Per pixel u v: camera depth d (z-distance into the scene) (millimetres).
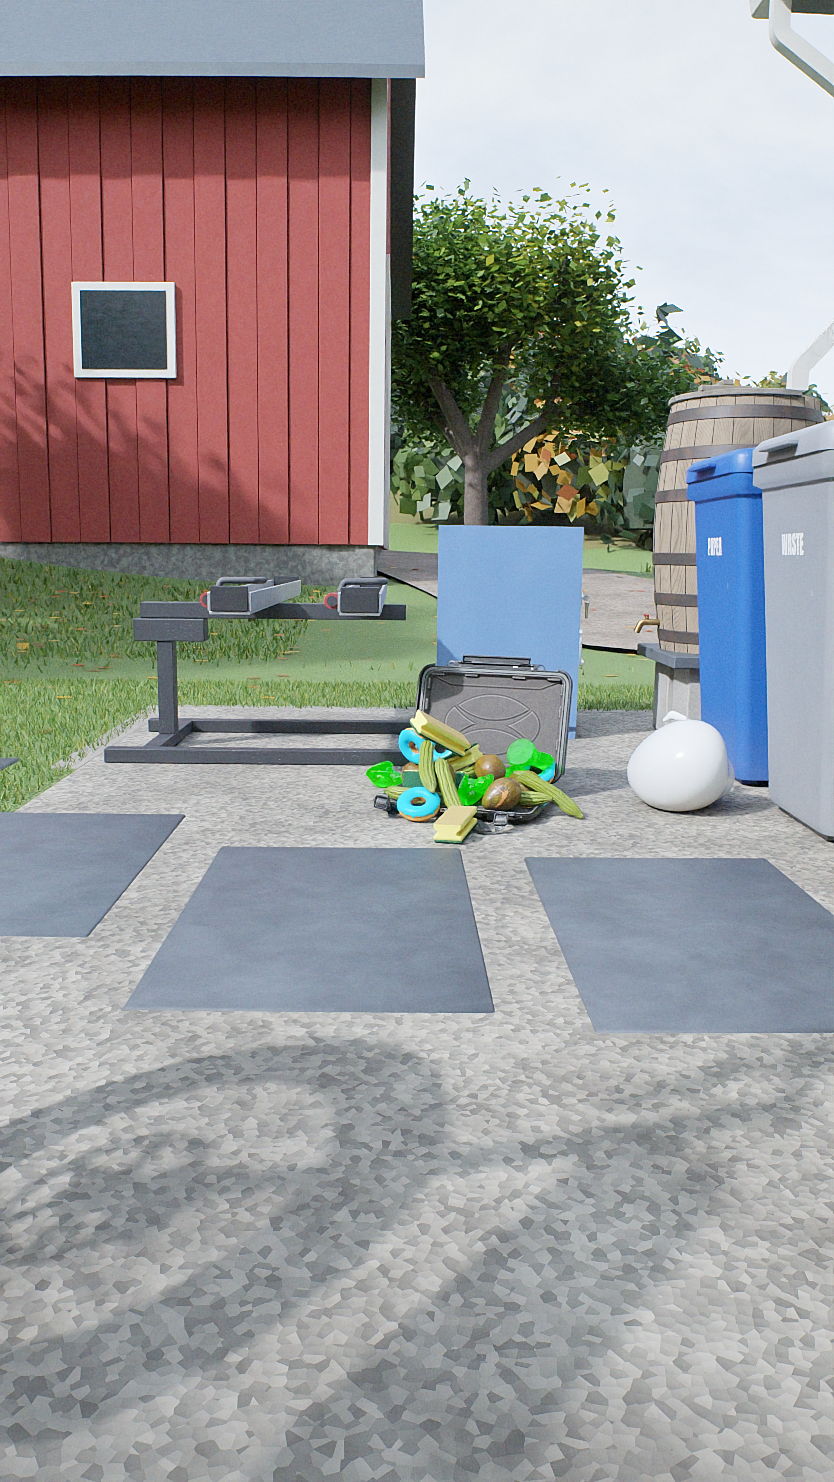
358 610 2591
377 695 4611
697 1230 944
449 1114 1143
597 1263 898
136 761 3039
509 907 1828
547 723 2697
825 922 1752
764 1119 1136
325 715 4002
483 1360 786
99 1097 1166
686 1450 703
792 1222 955
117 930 1690
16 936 1655
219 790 2707
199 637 3243
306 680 5134
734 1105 1166
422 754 2496
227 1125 1114
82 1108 1142
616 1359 787
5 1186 996
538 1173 1033
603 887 1930
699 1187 1010
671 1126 1121
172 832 2291
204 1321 822
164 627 3236
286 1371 772
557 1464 692
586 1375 771
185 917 1742
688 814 2512
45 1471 678
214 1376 766
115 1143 1075
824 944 1650
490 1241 927
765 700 2753
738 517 2667
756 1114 1146
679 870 2041
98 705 4209
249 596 2585
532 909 1819
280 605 3240
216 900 1831
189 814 2453
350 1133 1102
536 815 2391
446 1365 780
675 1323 826
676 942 1655
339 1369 775
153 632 3238
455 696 2783
